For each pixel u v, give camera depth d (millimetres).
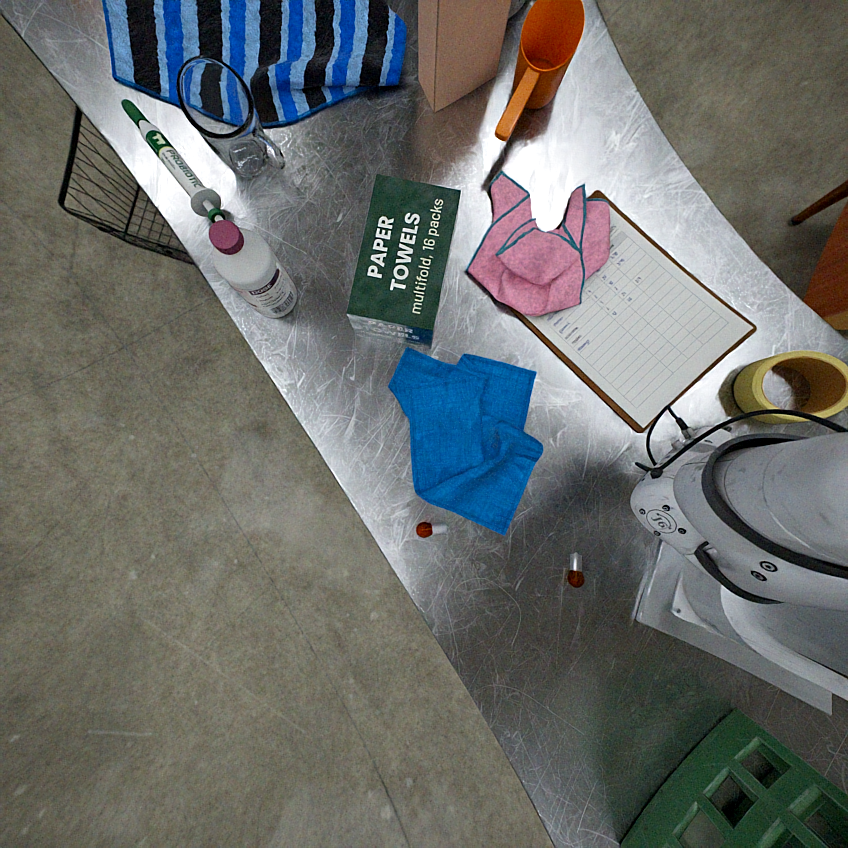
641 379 676
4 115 1688
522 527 658
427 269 607
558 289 667
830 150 1666
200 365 1606
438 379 679
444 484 635
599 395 675
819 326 687
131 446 1576
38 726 1493
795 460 291
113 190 1672
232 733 1479
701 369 678
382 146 722
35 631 1518
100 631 1514
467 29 642
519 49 676
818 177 1659
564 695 634
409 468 668
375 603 1516
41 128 1687
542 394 679
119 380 1601
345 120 727
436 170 718
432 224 613
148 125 696
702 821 596
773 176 1663
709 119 1687
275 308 656
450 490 631
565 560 653
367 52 719
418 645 1502
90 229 1657
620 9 1725
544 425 674
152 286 1637
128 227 1659
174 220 710
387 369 684
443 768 1465
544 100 712
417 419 660
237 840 1456
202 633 1510
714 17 1715
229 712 1485
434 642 1503
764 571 369
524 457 660
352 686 1490
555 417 675
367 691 1488
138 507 1554
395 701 1484
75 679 1502
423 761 1467
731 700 635
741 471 332
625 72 729
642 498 479
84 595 1526
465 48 661
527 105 719
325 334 690
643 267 695
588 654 639
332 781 1464
